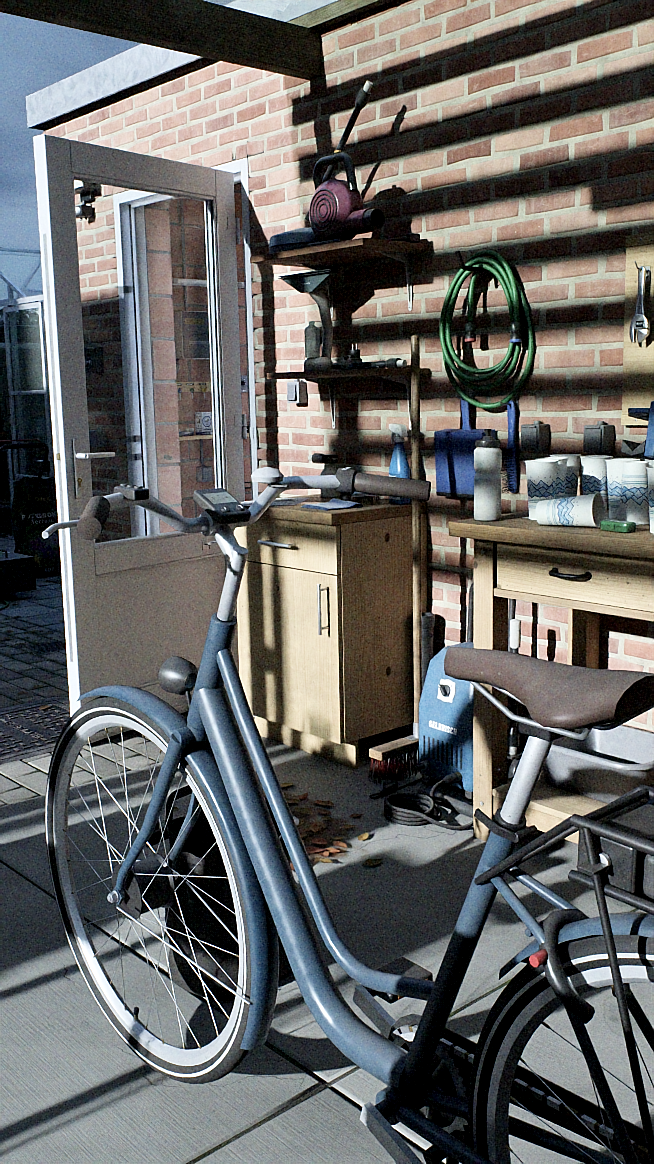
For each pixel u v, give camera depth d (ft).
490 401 11.573
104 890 9.312
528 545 9.325
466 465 11.678
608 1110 3.832
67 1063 6.913
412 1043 4.810
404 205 12.101
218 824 5.705
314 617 12.001
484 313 11.471
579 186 10.429
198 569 14.333
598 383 10.543
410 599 12.417
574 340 10.699
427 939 8.370
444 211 11.707
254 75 13.690
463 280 11.256
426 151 11.783
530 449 10.999
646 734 10.162
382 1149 6.077
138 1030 6.740
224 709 5.630
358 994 5.473
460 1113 4.808
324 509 11.815
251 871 5.598
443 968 4.587
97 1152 6.097
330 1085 6.670
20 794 11.614
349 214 11.509
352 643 11.894
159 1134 6.233
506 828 4.216
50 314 12.209
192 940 7.520
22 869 9.760
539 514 9.271
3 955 8.265
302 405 13.831
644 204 9.941
